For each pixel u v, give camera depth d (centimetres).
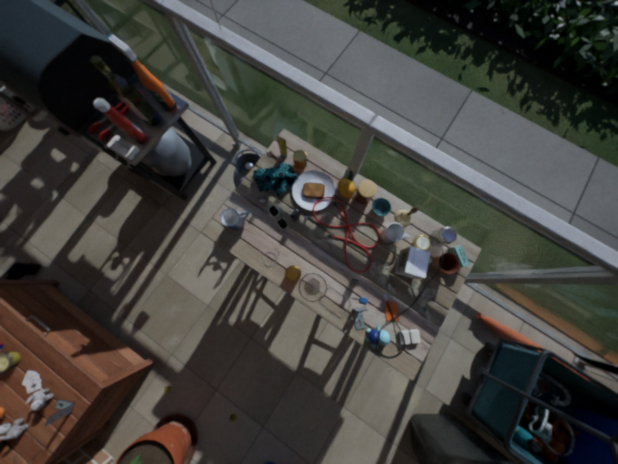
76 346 134.8
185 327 168.3
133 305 171.1
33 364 120.8
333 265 105.1
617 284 82.5
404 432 155.9
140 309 170.6
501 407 125.2
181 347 165.5
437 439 129.3
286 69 91.0
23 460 112.1
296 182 111.8
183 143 167.4
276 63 91.6
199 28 95.5
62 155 195.6
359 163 112.9
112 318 169.1
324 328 169.1
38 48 84.7
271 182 108.6
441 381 162.6
